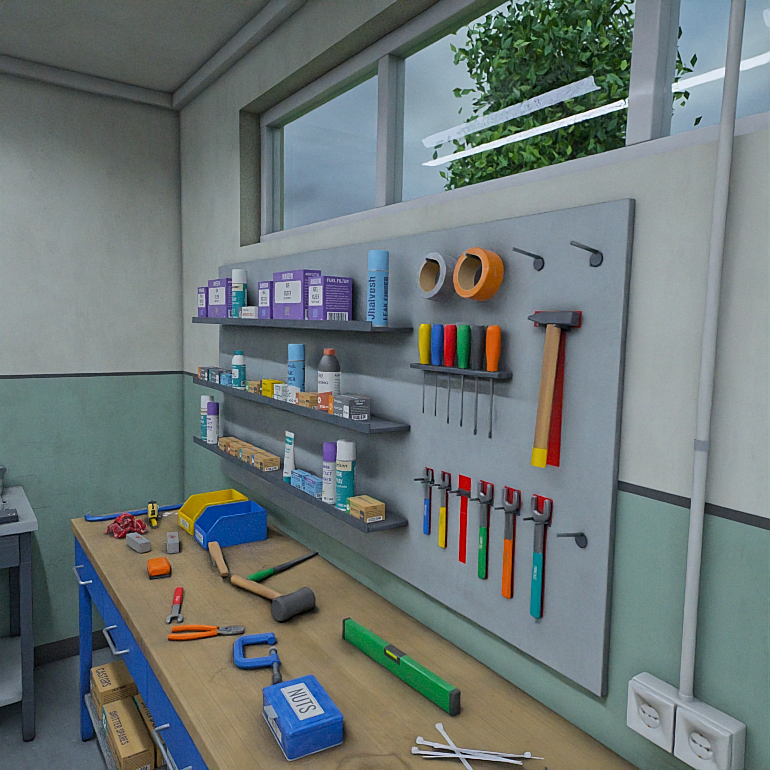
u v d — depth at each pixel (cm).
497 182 152.8
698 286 104.0
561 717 130.5
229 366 273.7
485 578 145.4
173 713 138.7
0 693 253.3
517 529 136.4
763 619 97.9
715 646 104.1
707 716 102.3
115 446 319.4
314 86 224.8
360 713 130.0
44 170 291.1
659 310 109.8
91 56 273.0
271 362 237.8
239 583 186.8
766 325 95.8
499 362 138.9
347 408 171.0
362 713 130.1
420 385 162.7
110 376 314.9
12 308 288.9
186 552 216.0
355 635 155.6
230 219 271.8
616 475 117.0
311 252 208.4
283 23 223.1
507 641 143.3
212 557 204.6
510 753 119.3
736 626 101.2
